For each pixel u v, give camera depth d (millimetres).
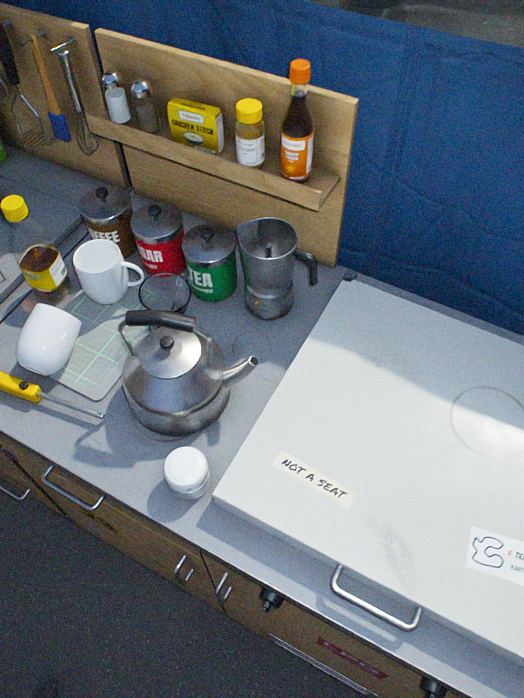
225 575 929
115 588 1544
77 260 959
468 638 693
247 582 901
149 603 1521
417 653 696
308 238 1026
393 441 804
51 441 867
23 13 946
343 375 867
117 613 1508
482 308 1099
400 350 891
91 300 1018
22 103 1137
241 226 901
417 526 736
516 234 937
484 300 1082
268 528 756
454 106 827
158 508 806
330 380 863
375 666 922
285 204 990
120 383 924
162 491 820
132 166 1118
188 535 784
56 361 887
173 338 820
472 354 885
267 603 786
